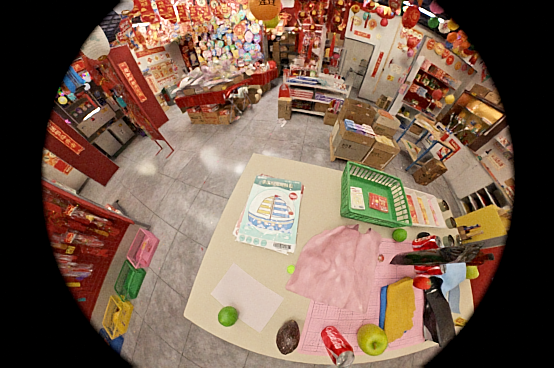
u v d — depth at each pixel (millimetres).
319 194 483
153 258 814
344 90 1788
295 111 2531
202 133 2101
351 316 215
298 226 410
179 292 677
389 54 1987
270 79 3241
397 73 2341
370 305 224
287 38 3591
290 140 1870
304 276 306
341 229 329
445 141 888
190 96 1694
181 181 1422
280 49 4330
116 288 440
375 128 1234
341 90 1756
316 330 202
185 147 1868
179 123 2535
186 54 3294
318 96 1972
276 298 270
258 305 256
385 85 2886
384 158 1247
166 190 1332
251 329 209
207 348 409
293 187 484
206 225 1099
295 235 376
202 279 290
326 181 520
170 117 2941
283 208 433
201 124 2341
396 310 169
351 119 1274
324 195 480
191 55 3362
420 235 308
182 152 1788
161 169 1568
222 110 2085
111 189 1298
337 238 342
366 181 499
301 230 401
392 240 344
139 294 547
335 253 339
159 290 638
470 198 786
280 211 426
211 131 2117
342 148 1375
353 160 1471
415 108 1745
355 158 1432
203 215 1161
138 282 585
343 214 393
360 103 1252
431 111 1675
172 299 620
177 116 2884
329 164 1576
